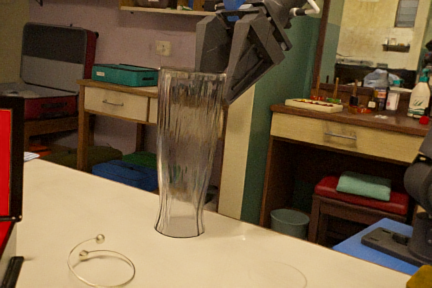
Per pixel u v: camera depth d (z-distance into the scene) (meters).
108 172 2.351
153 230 0.541
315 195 1.811
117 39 2.854
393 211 1.680
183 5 2.560
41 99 2.608
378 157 1.718
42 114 2.628
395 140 1.661
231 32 0.574
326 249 0.537
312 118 1.809
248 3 0.520
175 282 0.432
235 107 1.775
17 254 0.459
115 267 0.449
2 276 0.370
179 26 2.602
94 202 0.613
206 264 0.471
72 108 2.825
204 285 0.431
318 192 1.802
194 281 0.436
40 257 0.457
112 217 0.569
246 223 0.589
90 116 2.947
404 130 1.627
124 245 0.497
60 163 2.453
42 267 0.438
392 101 1.936
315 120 1.804
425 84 1.892
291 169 2.250
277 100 1.964
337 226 2.156
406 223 2.105
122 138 2.944
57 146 3.143
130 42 2.803
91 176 0.721
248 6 0.512
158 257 0.477
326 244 2.282
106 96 2.228
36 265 0.441
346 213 1.773
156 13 2.481
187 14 2.277
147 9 2.374
